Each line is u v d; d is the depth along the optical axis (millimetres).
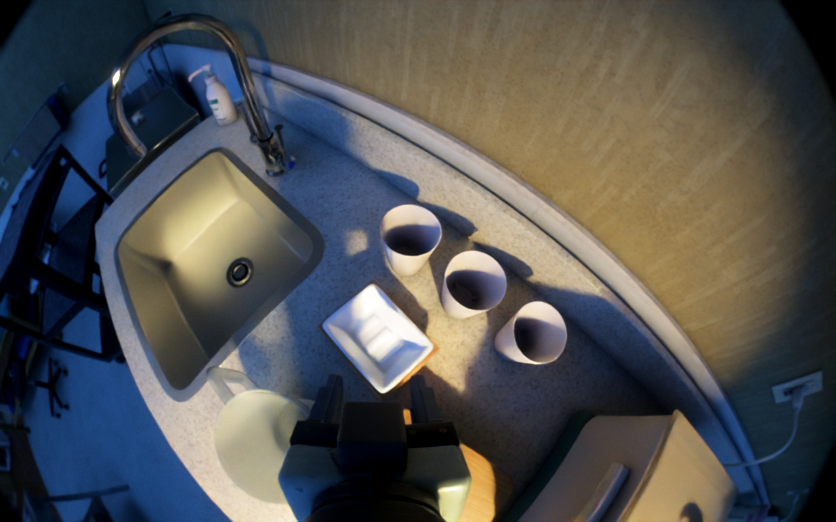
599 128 198
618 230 261
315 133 505
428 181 394
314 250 402
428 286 393
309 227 418
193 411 284
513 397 334
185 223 540
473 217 385
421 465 108
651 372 299
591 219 283
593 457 208
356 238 417
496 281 326
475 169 357
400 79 320
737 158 92
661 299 261
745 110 60
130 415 874
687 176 151
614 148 201
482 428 315
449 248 421
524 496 253
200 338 494
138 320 323
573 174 261
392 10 228
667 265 228
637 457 151
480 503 222
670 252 215
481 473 238
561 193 292
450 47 236
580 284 318
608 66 145
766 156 60
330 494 86
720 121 89
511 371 349
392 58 296
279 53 416
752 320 135
